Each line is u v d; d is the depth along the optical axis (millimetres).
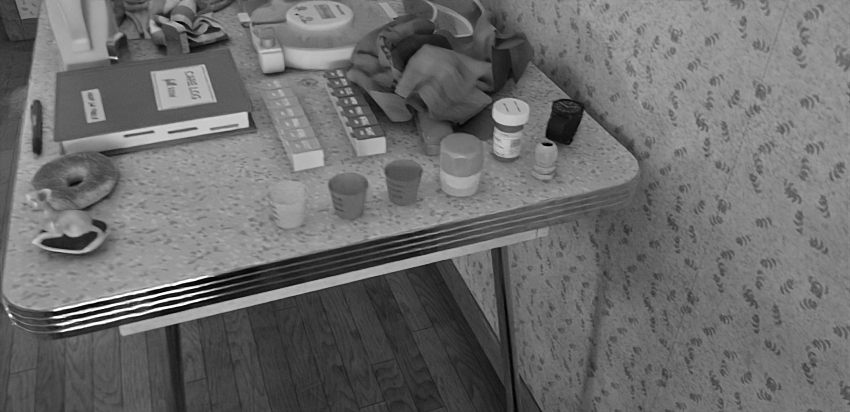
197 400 1478
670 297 916
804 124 665
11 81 2558
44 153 861
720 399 860
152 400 1475
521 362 1430
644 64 875
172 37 1040
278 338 1617
